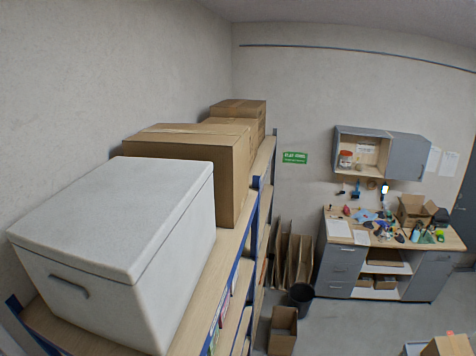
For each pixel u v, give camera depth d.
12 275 0.479
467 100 1.829
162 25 1.064
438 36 1.570
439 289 2.110
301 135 2.452
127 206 0.484
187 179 0.596
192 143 0.761
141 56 0.956
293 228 2.927
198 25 1.458
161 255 0.422
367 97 2.132
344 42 1.983
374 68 2.005
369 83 2.074
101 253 0.355
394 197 2.455
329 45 2.030
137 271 0.344
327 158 2.481
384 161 2.134
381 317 2.232
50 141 0.596
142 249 0.369
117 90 0.850
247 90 2.396
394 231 2.171
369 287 2.499
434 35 1.578
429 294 2.167
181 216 0.507
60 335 0.452
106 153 0.840
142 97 1.014
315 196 2.688
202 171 0.638
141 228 0.418
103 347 0.446
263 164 1.392
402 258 2.366
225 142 0.761
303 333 2.185
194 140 0.787
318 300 2.547
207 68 1.714
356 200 2.585
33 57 0.489
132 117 0.966
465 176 2.125
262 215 1.685
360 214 2.482
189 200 0.543
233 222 0.848
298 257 2.728
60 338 0.444
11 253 0.483
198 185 0.595
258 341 2.135
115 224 0.427
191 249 0.576
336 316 2.329
